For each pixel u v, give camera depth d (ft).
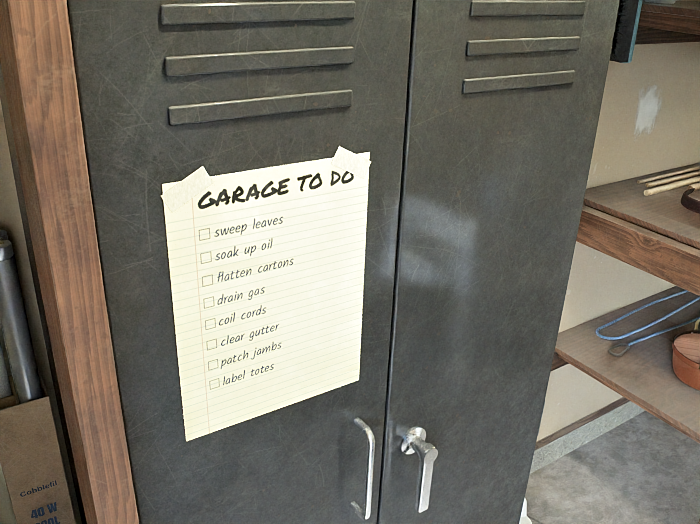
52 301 1.737
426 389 2.864
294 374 2.400
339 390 2.566
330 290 2.343
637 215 5.343
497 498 3.576
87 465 1.911
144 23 1.665
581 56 2.614
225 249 2.044
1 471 3.865
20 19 1.394
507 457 3.466
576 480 7.314
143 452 2.164
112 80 1.674
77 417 1.838
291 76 1.949
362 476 2.849
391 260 2.457
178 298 2.017
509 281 2.901
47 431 3.563
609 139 5.886
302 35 1.919
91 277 1.704
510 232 2.778
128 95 1.711
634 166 6.264
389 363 2.687
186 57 1.746
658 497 7.095
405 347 2.684
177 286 2.000
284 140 2.018
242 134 1.933
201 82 1.806
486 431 3.257
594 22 2.582
